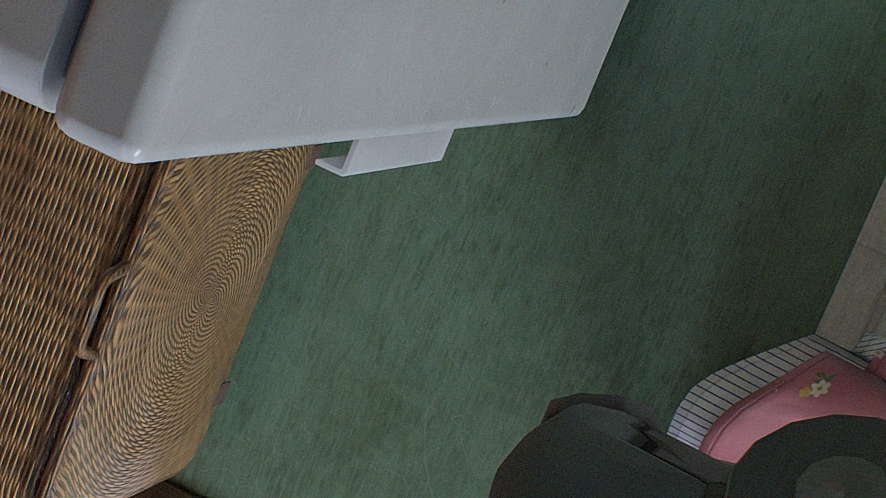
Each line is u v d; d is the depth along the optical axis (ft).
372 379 6.871
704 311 6.514
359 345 6.874
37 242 5.654
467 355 6.764
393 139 4.578
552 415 0.486
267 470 7.017
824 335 6.406
